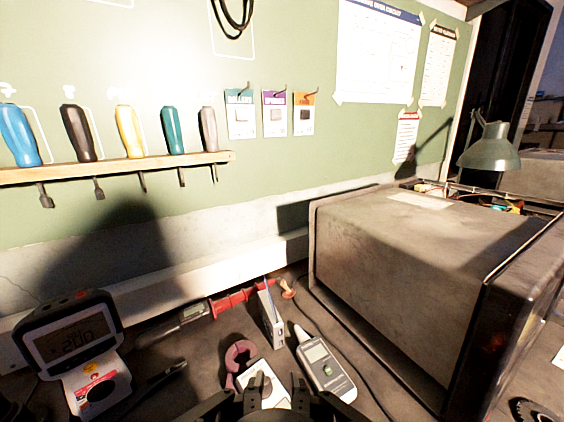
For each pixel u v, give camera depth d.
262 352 0.473
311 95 0.650
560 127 2.764
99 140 0.440
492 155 0.631
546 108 3.005
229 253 0.651
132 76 0.440
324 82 0.673
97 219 0.473
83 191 0.449
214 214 0.622
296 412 0.104
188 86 0.493
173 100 0.486
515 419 0.354
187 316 0.513
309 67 0.633
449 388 0.325
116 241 0.516
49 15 0.365
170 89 0.478
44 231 0.434
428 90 0.950
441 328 0.334
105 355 0.358
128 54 0.428
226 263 0.621
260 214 0.701
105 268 0.519
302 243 0.754
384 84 0.805
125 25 0.415
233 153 0.526
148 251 0.558
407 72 0.851
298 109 0.643
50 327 0.303
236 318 0.560
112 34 0.409
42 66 0.376
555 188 0.943
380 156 0.906
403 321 0.392
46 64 0.378
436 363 0.353
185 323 0.500
